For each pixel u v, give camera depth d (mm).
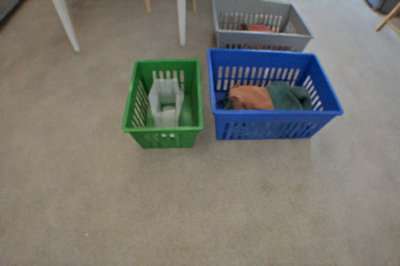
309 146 1129
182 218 924
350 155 1106
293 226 913
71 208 918
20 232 838
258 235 893
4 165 1004
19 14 1863
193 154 1086
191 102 1235
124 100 1252
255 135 1106
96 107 1221
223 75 1211
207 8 1832
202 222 918
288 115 935
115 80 1335
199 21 1709
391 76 1493
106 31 1625
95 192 965
